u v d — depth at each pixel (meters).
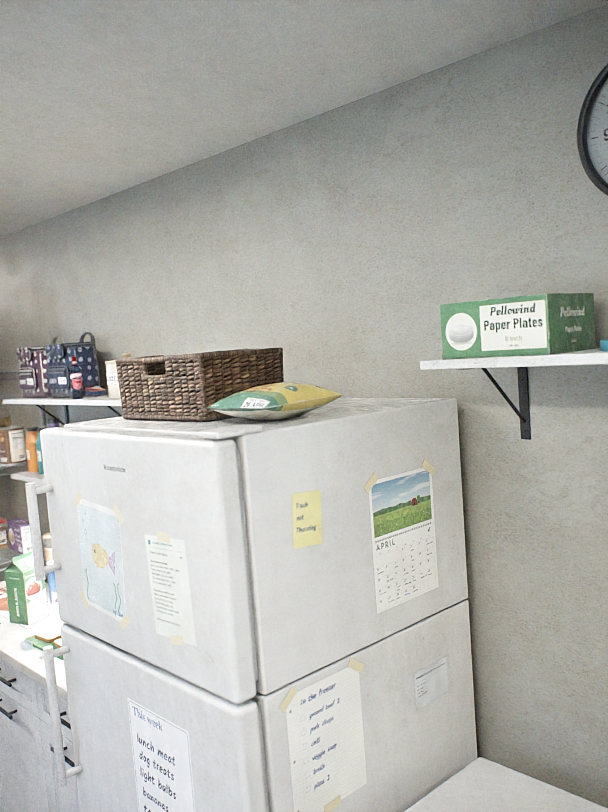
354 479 1.546
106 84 1.710
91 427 1.762
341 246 2.051
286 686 1.432
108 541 1.625
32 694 2.407
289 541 1.427
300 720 1.451
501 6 1.451
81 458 1.674
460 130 1.742
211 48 1.550
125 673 1.638
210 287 2.493
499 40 1.622
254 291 2.334
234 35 1.494
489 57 1.668
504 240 1.692
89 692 1.779
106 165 2.432
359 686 1.563
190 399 1.665
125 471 1.540
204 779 1.453
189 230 2.542
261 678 1.393
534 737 1.782
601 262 1.538
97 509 1.645
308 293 2.163
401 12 1.445
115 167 2.467
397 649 1.645
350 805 1.550
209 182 2.435
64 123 1.969
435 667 1.736
